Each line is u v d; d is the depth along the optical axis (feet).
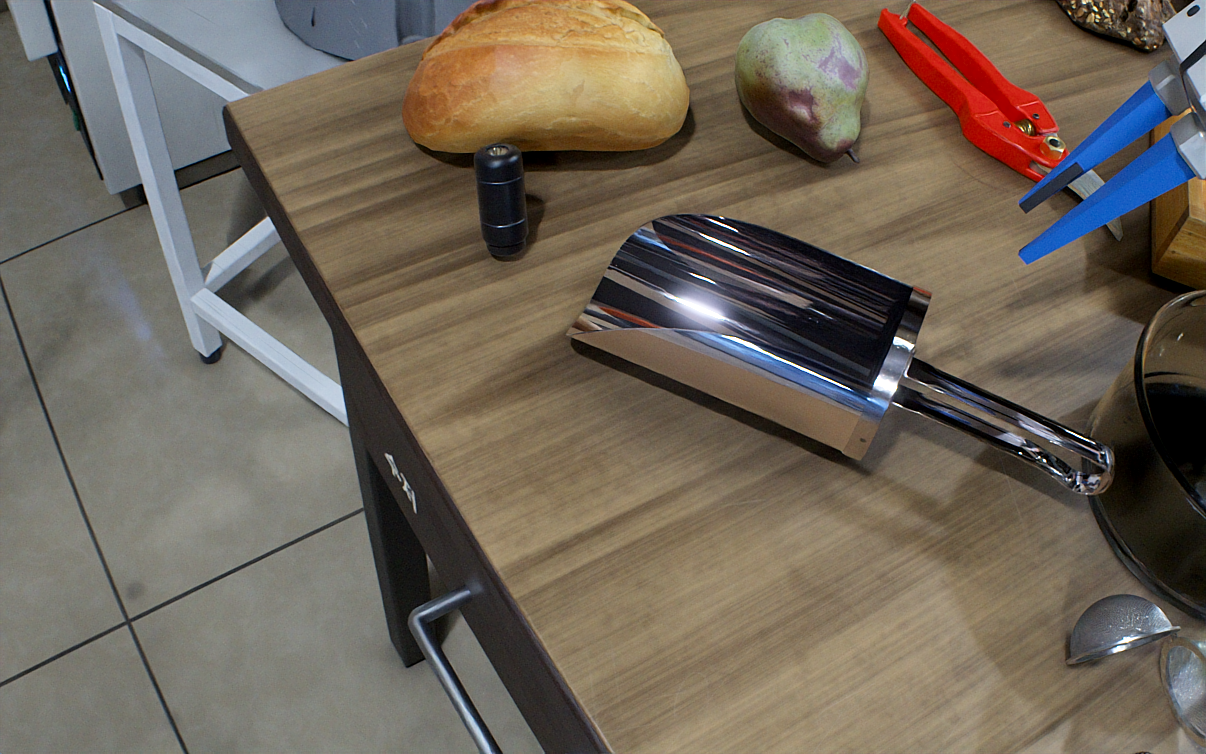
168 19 2.819
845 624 1.587
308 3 2.742
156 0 2.856
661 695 1.497
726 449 1.702
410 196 1.865
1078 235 1.351
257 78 2.736
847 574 1.627
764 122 1.983
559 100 1.757
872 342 1.763
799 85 1.888
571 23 1.751
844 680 1.545
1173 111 1.403
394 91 1.991
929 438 1.768
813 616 1.586
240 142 1.899
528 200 1.896
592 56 1.742
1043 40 2.381
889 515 1.687
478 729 1.718
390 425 1.716
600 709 1.475
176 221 3.715
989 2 2.423
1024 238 2.033
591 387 1.722
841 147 1.973
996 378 1.851
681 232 1.757
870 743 1.504
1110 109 2.290
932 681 1.563
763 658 1.544
